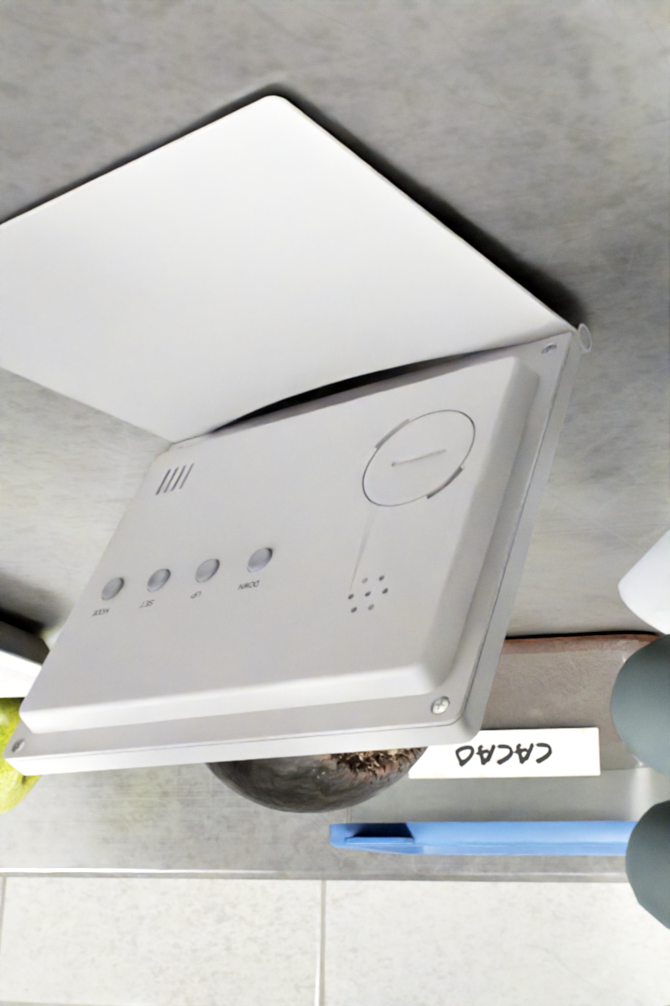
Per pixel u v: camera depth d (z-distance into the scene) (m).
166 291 0.232
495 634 0.198
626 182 0.201
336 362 0.259
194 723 0.221
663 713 0.199
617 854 0.596
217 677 0.217
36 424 0.308
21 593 0.481
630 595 0.287
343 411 0.256
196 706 0.220
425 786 0.692
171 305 0.237
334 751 0.204
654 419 0.299
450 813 0.683
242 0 0.161
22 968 0.741
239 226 0.210
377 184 0.197
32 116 0.186
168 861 0.720
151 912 0.729
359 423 0.249
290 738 0.205
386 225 0.208
